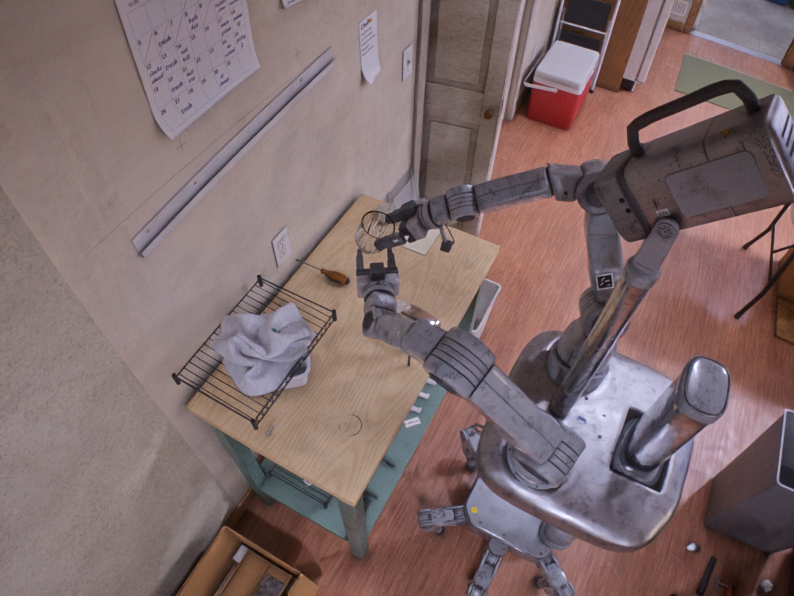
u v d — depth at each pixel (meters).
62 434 1.026
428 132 2.200
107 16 0.756
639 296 0.867
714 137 0.601
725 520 1.922
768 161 0.565
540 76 3.395
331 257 1.689
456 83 1.982
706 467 2.192
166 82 0.921
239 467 1.767
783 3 5.273
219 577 1.864
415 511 2.096
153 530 1.504
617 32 3.592
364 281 1.182
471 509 1.843
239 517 2.052
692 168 0.632
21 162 0.731
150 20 0.828
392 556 1.992
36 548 1.061
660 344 2.572
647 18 3.461
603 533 1.105
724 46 4.527
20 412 0.904
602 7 3.424
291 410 1.377
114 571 1.385
